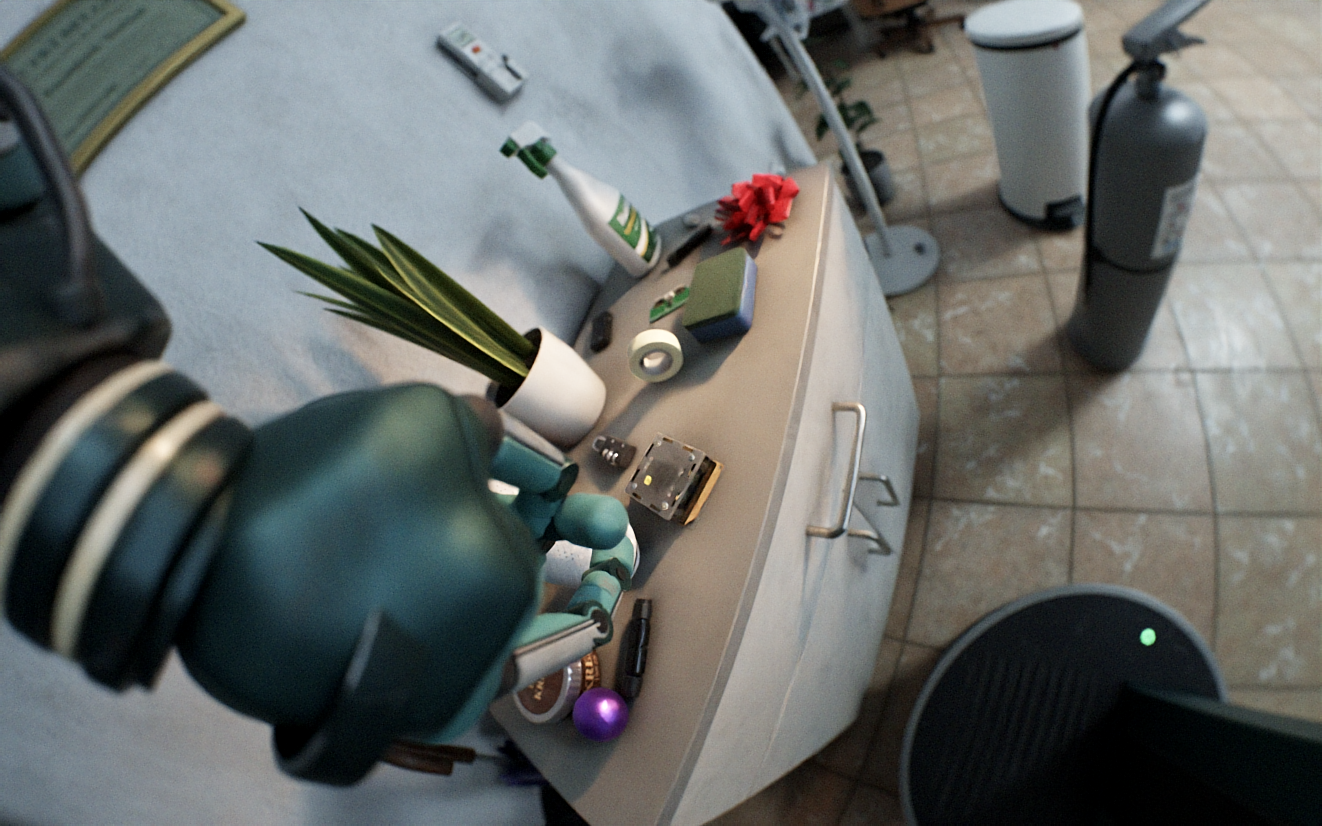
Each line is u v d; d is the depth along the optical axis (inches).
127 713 6.16
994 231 36.32
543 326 23.62
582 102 25.03
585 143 25.42
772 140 47.10
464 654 2.45
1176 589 13.18
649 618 11.28
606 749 9.97
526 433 4.42
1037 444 26.14
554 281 24.10
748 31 95.06
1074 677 12.41
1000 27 18.92
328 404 2.59
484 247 20.70
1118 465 20.14
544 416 16.55
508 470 4.26
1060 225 29.83
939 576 27.78
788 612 12.56
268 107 11.37
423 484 2.64
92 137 5.16
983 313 34.35
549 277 23.83
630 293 22.43
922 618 27.07
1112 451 20.88
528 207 22.55
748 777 11.52
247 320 12.37
